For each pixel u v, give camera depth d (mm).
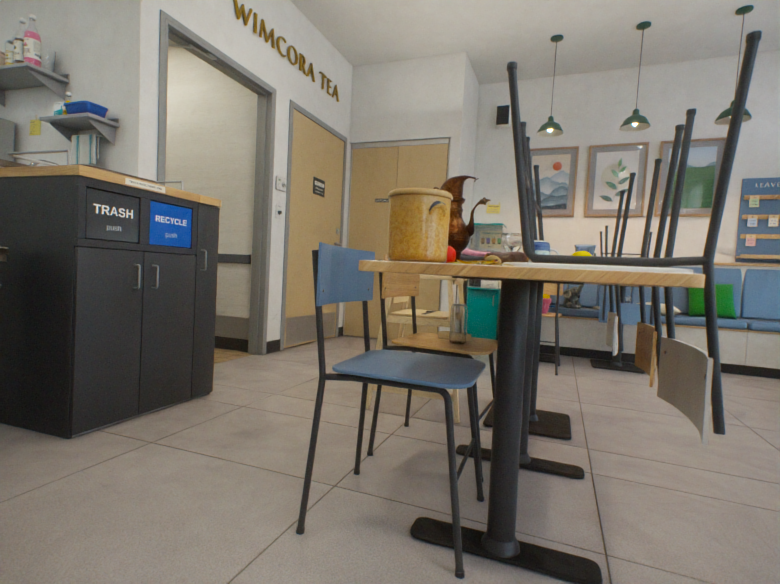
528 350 1714
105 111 2511
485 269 948
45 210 1808
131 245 1961
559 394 2879
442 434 2032
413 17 3883
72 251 1759
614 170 4648
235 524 1249
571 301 4490
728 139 883
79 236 1754
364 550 1161
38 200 1822
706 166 4370
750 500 1577
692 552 1245
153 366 2106
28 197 1842
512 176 5023
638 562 1183
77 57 2665
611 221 4677
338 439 1906
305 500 1217
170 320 2179
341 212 4794
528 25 3923
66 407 1785
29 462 1576
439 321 2263
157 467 1572
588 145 4743
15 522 1225
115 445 1743
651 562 1187
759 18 3724
